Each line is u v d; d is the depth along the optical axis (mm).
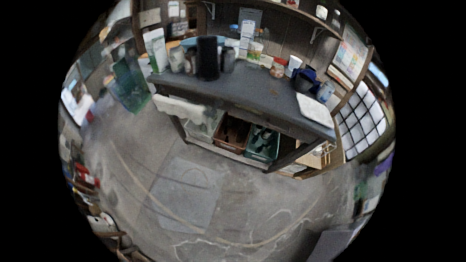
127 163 874
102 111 1288
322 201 731
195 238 574
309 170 698
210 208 771
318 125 302
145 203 683
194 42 563
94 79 1102
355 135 604
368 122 374
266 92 367
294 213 716
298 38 404
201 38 245
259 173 979
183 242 523
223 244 559
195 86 362
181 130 875
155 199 736
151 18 754
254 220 713
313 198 780
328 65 416
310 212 684
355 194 557
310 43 384
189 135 1016
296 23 322
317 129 292
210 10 419
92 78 994
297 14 223
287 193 853
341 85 444
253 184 917
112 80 1011
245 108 400
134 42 698
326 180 884
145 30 898
